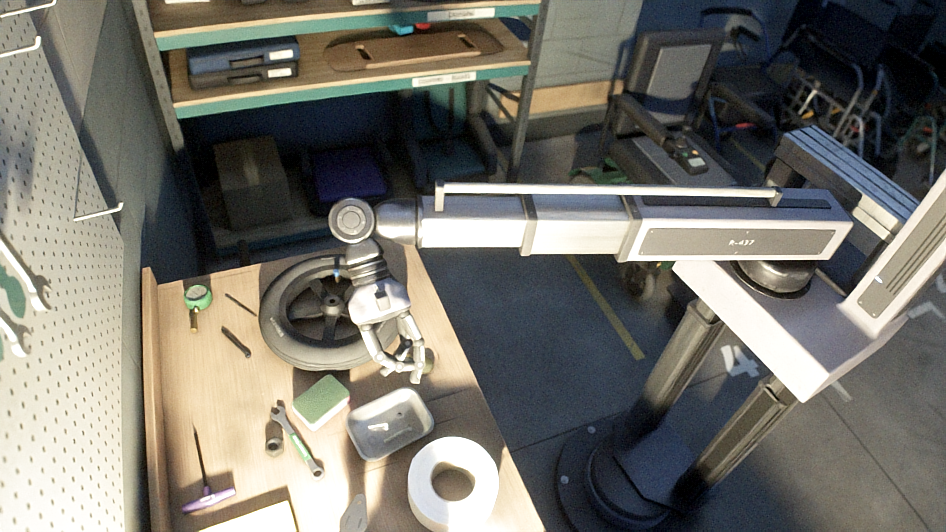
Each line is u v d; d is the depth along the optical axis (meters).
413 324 0.854
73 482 0.601
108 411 0.780
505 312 2.326
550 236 0.872
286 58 1.932
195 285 1.220
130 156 1.352
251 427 1.036
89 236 0.870
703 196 0.908
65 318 0.698
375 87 2.084
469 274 2.455
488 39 2.345
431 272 2.441
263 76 1.941
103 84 1.195
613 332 2.308
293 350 1.104
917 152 3.679
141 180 1.432
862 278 1.004
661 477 1.723
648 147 2.355
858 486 1.912
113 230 1.021
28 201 0.649
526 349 2.206
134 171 1.367
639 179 2.263
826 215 0.915
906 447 2.038
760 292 0.992
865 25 2.802
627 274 2.460
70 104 0.931
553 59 2.887
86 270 0.822
